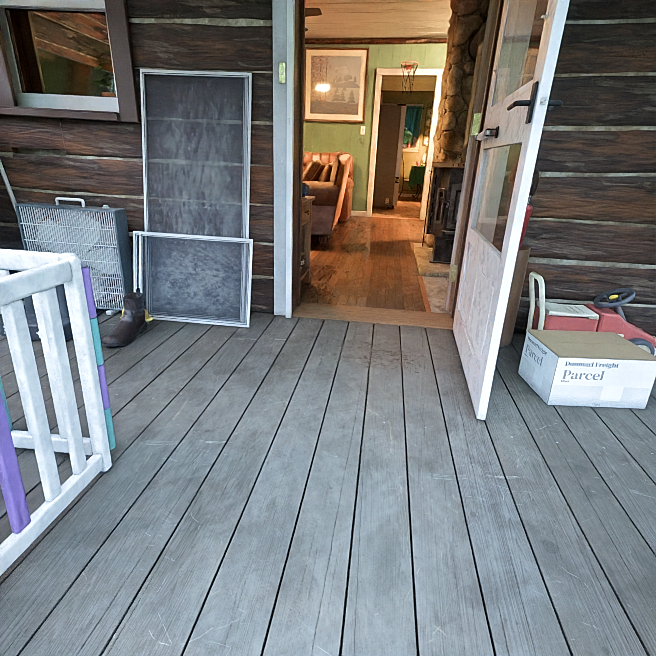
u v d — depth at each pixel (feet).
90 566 3.193
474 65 13.409
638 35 6.298
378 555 3.356
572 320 6.715
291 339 7.244
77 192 8.176
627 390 5.502
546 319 6.778
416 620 2.934
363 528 3.590
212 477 4.085
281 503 3.809
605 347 5.647
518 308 7.782
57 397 4.019
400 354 6.855
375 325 8.016
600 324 6.709
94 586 3.052
